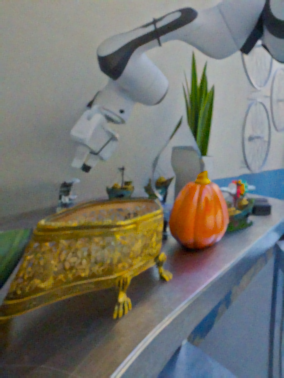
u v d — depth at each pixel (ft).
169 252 1.292
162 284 0.997
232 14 1.672
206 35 1.692
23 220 1.696
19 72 1.835
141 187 2.805
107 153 2.089
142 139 2.780
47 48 1.943
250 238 1.579
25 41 1.865
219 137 4.316
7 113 1.797
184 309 0.895
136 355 0.719
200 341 4.128
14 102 1.816
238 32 1.725
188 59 3.438
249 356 3.982
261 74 5.994
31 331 0.836
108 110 1.875
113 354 0.710
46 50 1.938
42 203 1.959
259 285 6.003
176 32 1.640
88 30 2.174
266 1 1.489
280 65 7.361
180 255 1.269
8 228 1.593
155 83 1.869
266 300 5.423
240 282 5.517
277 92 7.253
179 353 3.208
